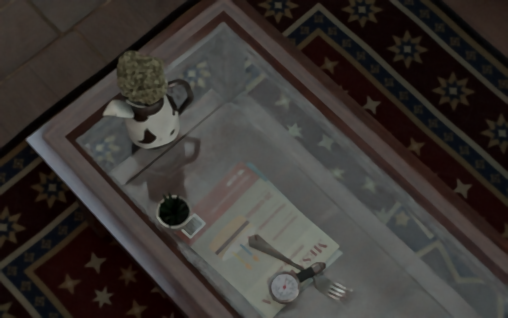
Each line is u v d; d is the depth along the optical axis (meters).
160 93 1.618
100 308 2.156
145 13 2.466
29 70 2.404
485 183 2.267
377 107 2.348
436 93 2.362
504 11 2.459
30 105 2.365
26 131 2.327
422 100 2.355
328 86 1.872
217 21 1.939
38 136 1.838
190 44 1.921
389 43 2.419
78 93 2.366
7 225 2.236
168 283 1.726
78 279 2.183
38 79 2.393
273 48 1.904
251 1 2.469
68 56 2.418
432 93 2.362
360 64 2.396
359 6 2.462
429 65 2.393
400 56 2.404
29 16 2.466
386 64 2.395
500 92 2.359
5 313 2.153
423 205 1.782
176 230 1.758
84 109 1.854
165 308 2.155
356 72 2.387
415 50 2.410
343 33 2.431
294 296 1.688
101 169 1.818
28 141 1.848
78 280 2.183
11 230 2.231
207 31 1.933
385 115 2.340
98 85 1.889
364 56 2.405
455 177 2.274
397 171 1.798
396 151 1.815
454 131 2.321
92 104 1.858
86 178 1.798
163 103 1.721
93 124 1.856
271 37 1.914
